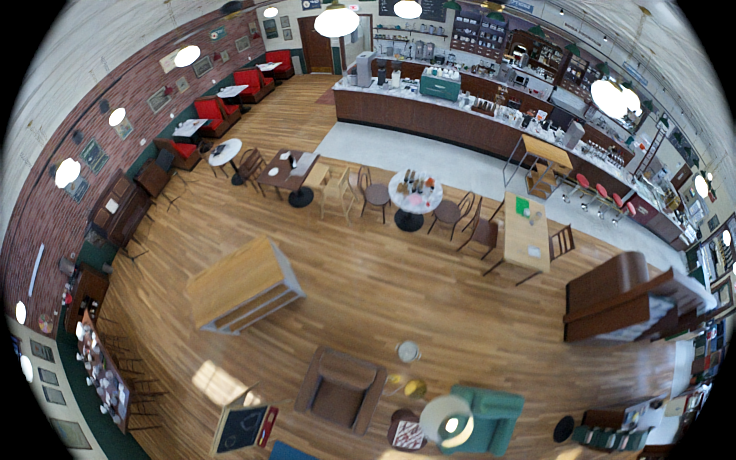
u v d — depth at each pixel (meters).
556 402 1.825
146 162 3.564
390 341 2.564
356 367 1.752
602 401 1.547
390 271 3.048
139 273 2.940
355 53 6.790
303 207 3.636
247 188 3.914
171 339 2.390
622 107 0.765
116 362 1.472
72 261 1.767
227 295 1.981
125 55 1.797
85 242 2.162
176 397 1.896
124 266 2.993
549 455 1.340
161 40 2.498
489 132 3.802
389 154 4.252
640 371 1.496
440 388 2.216
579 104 4.111
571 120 4.188
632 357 1.748
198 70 4.066
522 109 4.814
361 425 1.596
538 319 2.545
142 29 1.339
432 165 4.087
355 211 3.571
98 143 2.099
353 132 4.655
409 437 1.531
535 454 1.430
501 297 2.774
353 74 3.848
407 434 1.551
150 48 2.346
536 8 2.676
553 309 2.587
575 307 2.340
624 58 2.055
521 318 2.587
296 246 3.268
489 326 2.580
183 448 1.409
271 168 3.107
